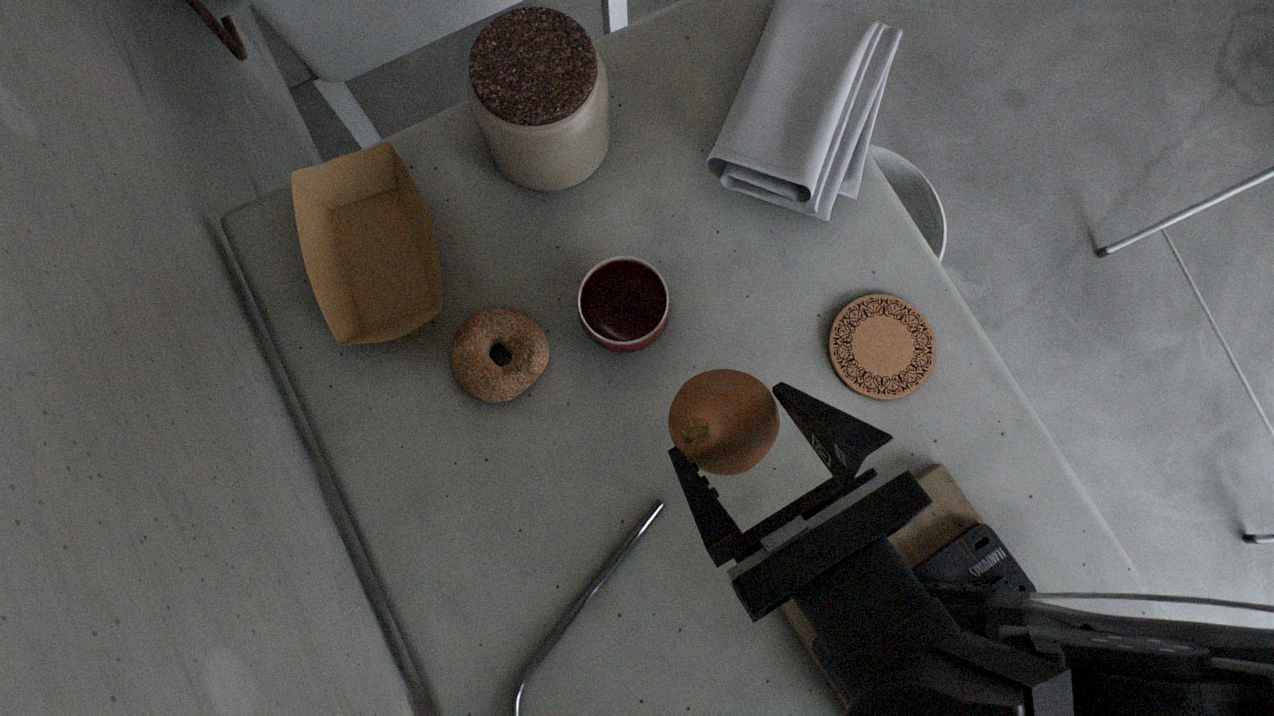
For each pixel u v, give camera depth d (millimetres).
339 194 702
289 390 712
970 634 305
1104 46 1576
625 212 710
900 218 709
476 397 673
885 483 344
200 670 392
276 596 502
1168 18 1590
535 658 620
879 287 695
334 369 678
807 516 355
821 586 338
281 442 635
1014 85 1557
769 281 696
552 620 633
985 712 242
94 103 612
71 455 378
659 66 742
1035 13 1592
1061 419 1412
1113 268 1474
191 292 611
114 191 568
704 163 720
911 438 666
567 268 698
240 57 1101
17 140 474
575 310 690
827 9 727
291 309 690
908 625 321
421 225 687
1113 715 279
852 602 331
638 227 707
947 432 667
